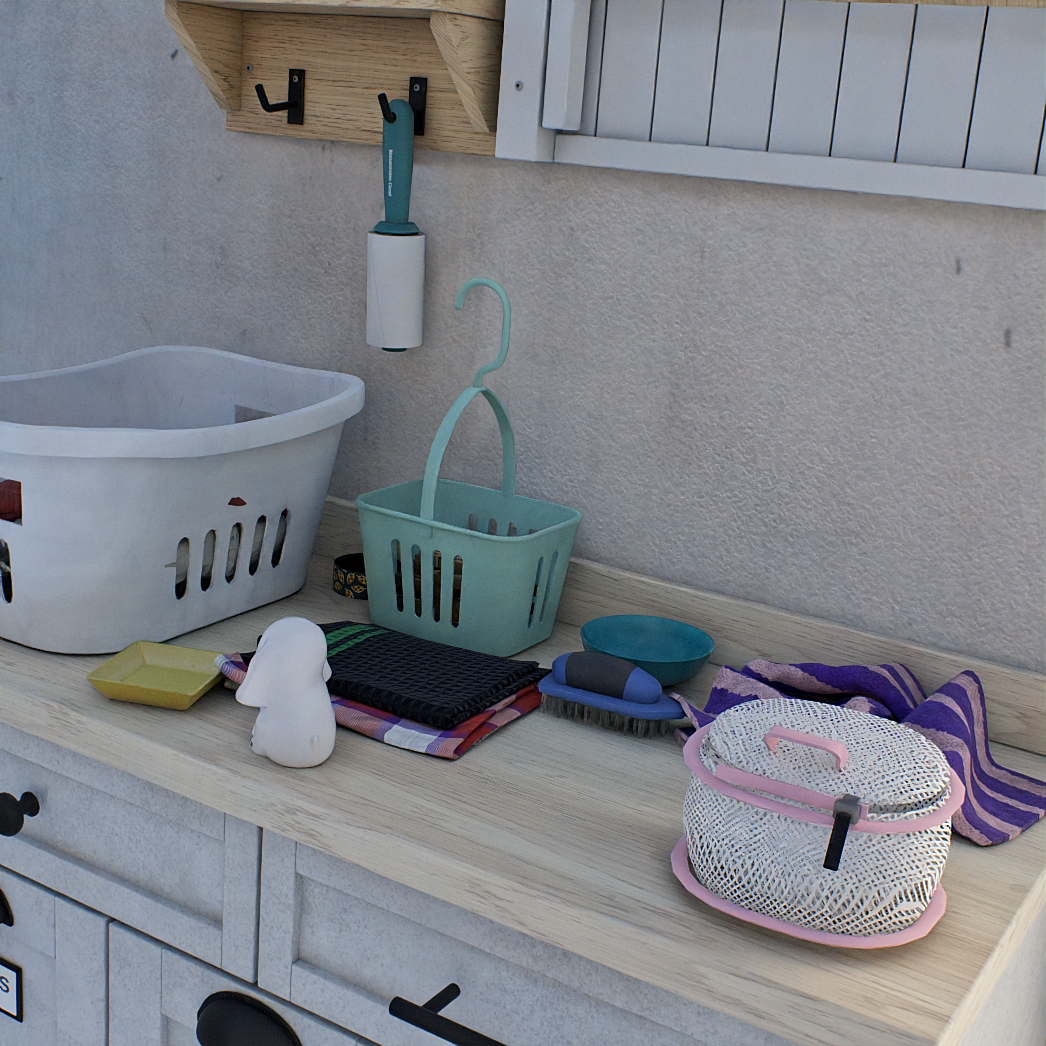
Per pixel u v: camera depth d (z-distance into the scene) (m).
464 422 1.380
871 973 0.811
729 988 0.812
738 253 1.204
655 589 1.274
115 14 1.516
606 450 1.304
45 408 1.329
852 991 0.792
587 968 0.881
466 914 0.924
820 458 1.200
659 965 0.834
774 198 1.179
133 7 1.501
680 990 0.829
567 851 0.919
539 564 1.304
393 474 1.436
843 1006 0.778
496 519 1.323
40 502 1.108
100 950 1.125
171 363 1.440
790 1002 0.793
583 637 1.194
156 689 1.066
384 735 1.052
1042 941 1.049
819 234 1.165
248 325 1.499
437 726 1.060
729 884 0.845
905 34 1.094
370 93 1.345
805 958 0.821
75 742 1.070
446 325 1.370
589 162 1.238
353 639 1.196
